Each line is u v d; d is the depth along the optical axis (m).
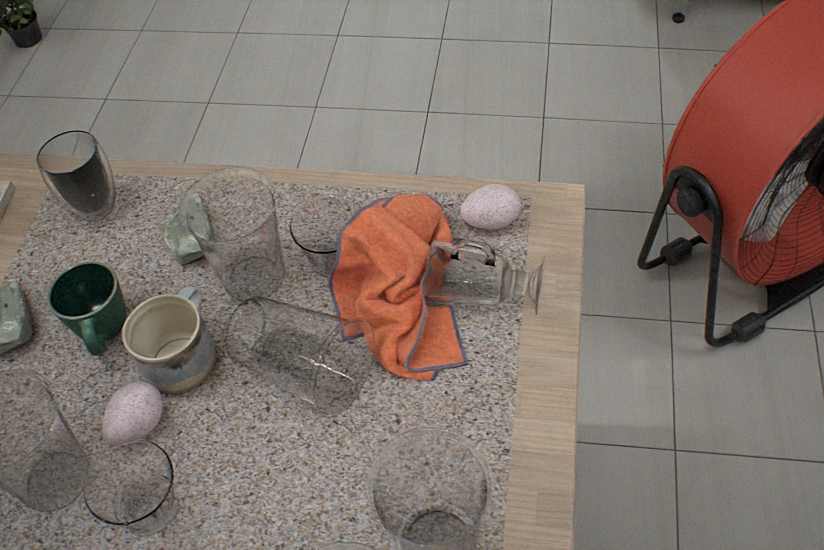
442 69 2.698
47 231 1.235
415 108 2.598
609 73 2.643
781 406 1.944
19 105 2.722
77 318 1.046
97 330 1.078
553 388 1.038
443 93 2.631
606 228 2.282
